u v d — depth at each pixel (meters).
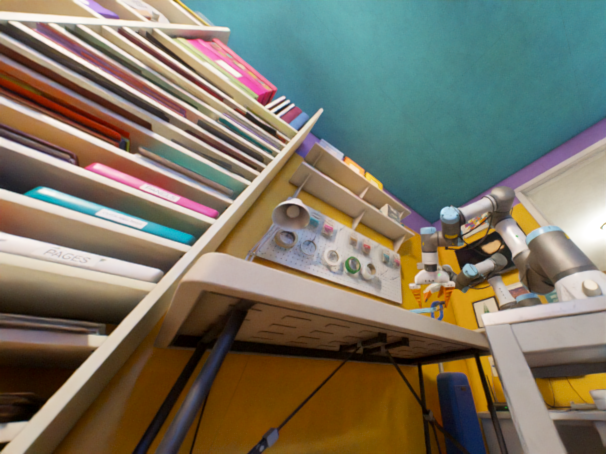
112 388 0.468
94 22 0.574
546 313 0.243
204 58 0.855
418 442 0.929
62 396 0.270
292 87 1.471
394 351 0.900
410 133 1.764
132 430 0.458
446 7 1.198
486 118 1.694
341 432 0.738
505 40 1.322
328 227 1.182
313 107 1.577
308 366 0.776
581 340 0.216
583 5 1.215
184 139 0.597
